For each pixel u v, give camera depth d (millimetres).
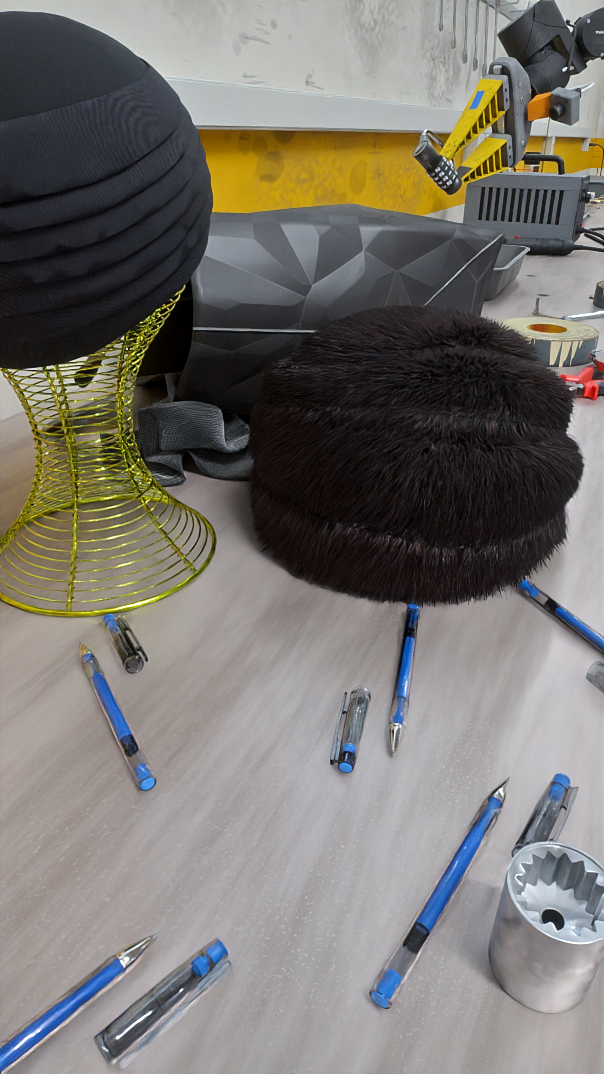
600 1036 246
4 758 359
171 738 372
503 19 2285
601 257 1850
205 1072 237
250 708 392
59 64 327
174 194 368
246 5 1027
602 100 5163
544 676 415
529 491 444
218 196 1077
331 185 1419
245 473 650
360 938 279
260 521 535
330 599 483
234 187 1111
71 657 429
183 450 646
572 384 854
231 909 289
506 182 1948
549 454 459
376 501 445
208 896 294
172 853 312
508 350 493
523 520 457
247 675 416
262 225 609
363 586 478
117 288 372
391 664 424
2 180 322
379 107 1449
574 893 264
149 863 308
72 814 330
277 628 455
